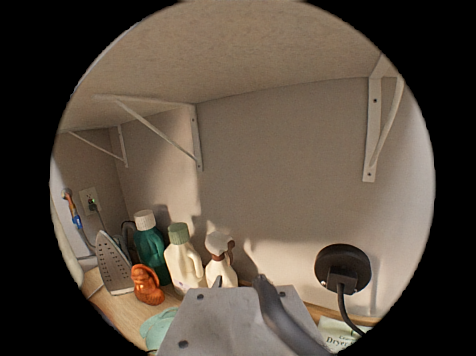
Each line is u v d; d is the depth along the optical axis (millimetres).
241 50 166
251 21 116
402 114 234
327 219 346
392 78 224
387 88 234
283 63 205
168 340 91
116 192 756
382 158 268
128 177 708
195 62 187
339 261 324
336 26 115
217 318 115
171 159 531
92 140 642
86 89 199
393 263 298
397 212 276
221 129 411
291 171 356
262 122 357
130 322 434
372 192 290
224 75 240
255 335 98
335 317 379
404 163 252
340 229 337
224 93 348
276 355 81
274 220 409
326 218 346
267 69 226
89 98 243
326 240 359
